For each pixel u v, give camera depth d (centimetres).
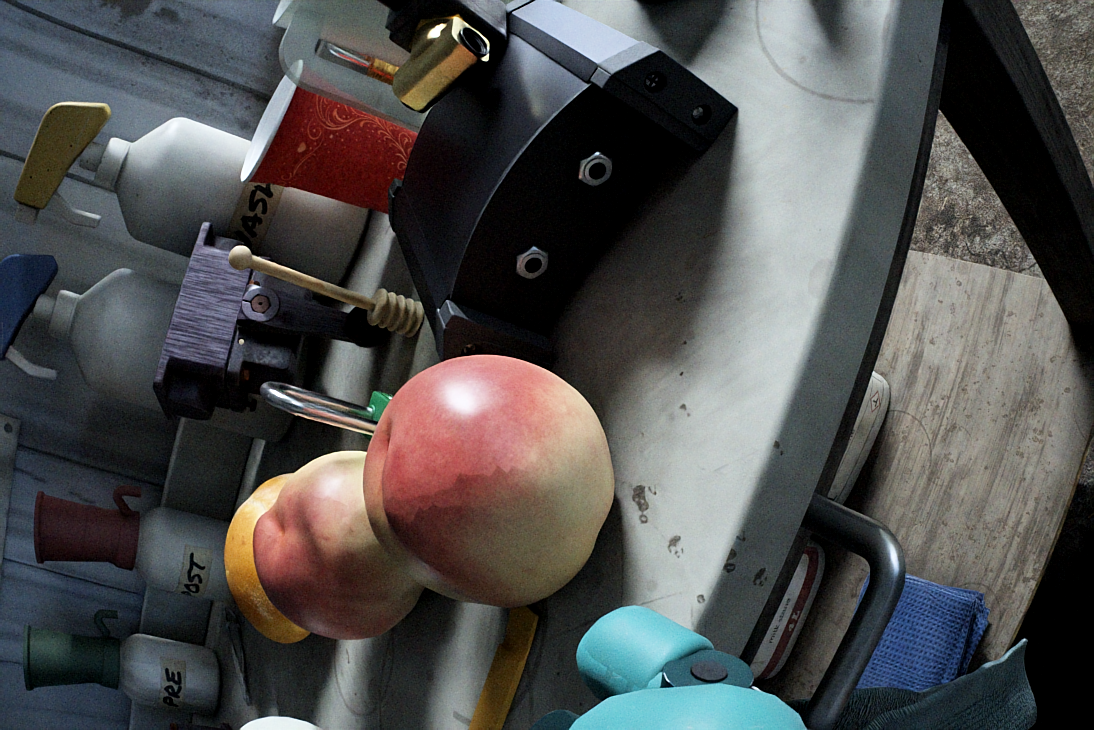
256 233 46.4
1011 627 59.0
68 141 38.8
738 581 20.3
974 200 98.9
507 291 27.1
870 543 22.9
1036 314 65.5
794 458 20.2
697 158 25.0
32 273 40.9
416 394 21.3
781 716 5.5
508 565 19.9
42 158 38.2
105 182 41.5
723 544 20.0
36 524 43.2
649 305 25.2
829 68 20.7
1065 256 47.2
